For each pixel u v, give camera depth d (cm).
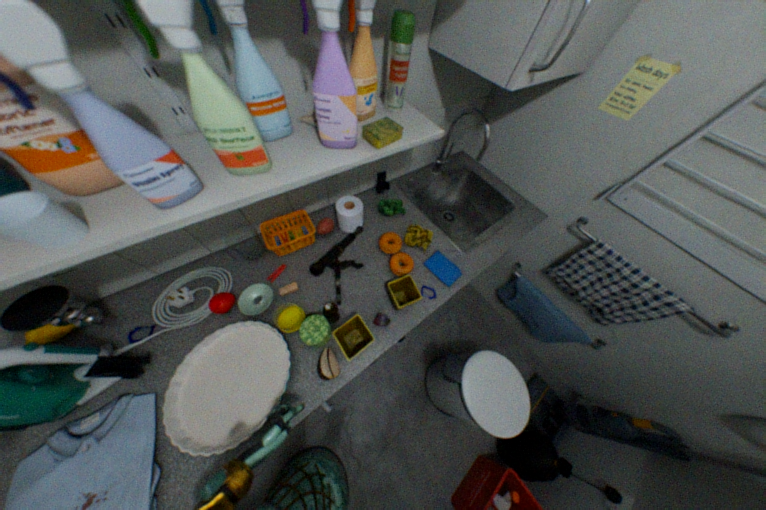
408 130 57.1
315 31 46.5
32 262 27.4
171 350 56.0
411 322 67.9
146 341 56.4
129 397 49.8
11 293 47.3
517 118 96.9
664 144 66.8
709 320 76.0
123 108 38.2
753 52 50.4
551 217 104.0
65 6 28.8
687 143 61.1
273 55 45.2
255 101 39.9
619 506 82.4
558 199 98.0
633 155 73.2
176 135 45.1
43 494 40.3
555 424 126.0
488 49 52.1
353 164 47.5
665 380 95.4
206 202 35.9
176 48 25.4
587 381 129.2
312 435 115.7
